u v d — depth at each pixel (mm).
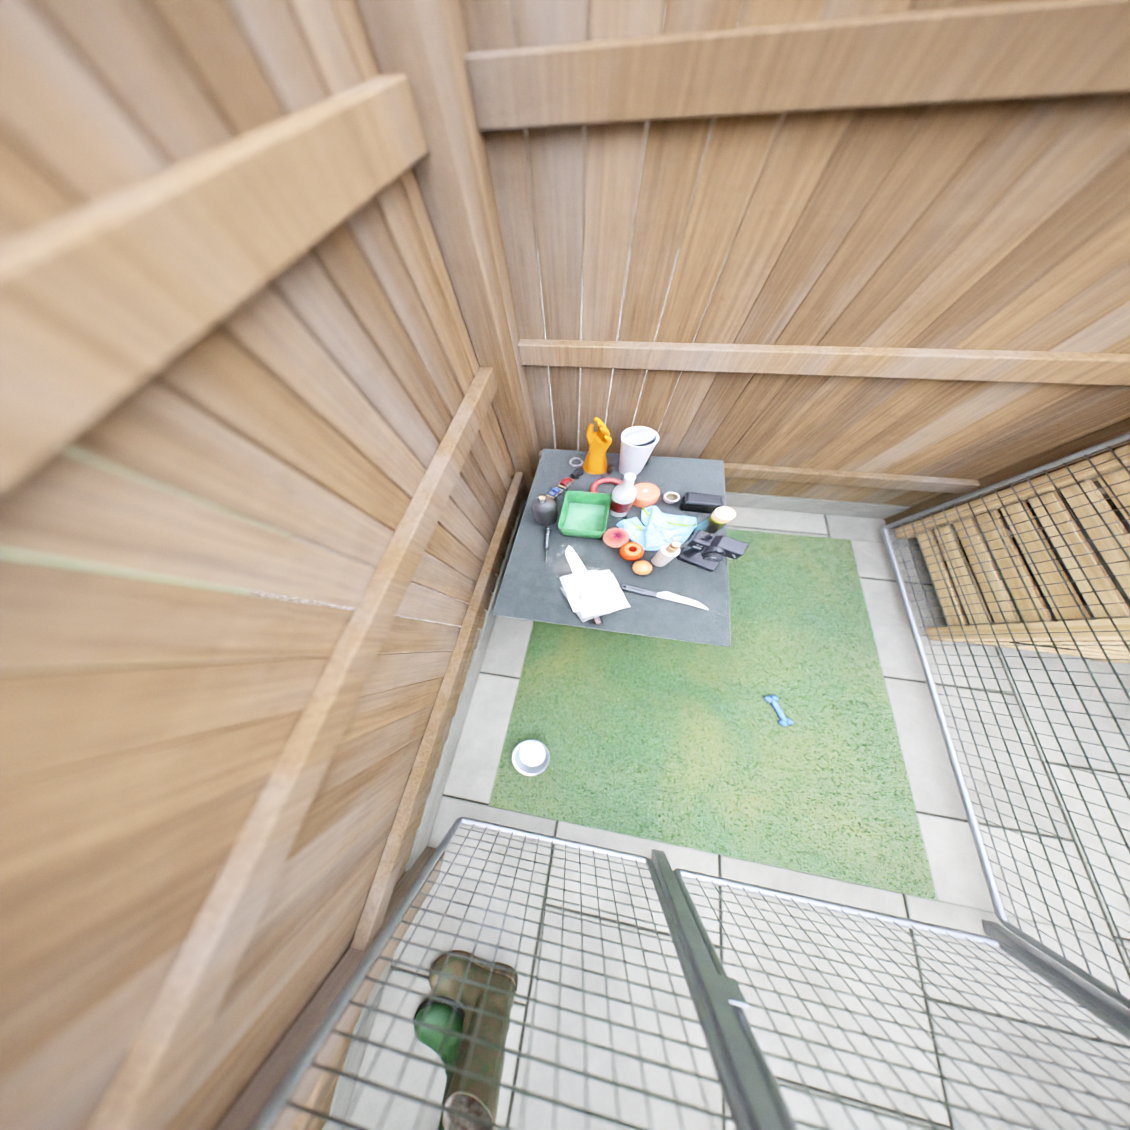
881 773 1297
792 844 1214
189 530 358
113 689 321
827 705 1420
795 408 1173
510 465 1500
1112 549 974
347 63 438
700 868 1198
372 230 523
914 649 1505
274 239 348
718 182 652
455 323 817
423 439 771
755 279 803
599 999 1064
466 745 1432
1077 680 1407
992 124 541
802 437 1309
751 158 614
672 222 720
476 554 1261
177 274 280
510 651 1614
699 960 796
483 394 956
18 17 217
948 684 1431
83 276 233
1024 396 1010
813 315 867
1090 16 431
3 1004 288
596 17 500
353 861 798
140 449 307
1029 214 635
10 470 218
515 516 1783
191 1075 474
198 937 429
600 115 568
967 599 1415
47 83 231
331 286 474
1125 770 1256
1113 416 1029
